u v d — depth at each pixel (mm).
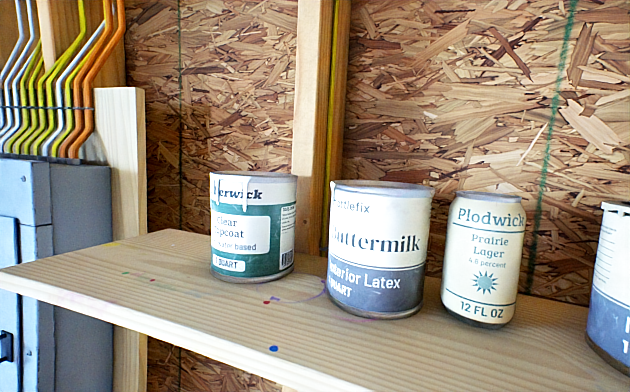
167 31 680
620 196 410
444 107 479
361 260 263
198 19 645
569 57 417
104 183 545
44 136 584
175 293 292
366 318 265
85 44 608
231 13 613
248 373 680
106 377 589
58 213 486
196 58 657
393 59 502
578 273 434
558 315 294
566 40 416
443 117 481
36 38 766
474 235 249
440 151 487
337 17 442
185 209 709
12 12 727
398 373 198
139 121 526
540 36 426
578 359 229
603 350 233
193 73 664
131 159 533
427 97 487
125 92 523
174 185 715
